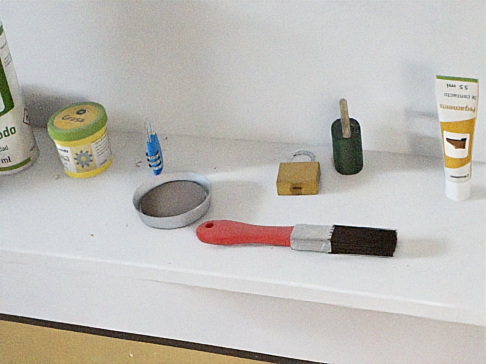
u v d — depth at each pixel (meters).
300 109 1.009
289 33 0.946
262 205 0.967
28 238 0.977
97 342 1.402
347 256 0.896
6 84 1.002
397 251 0.893
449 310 0.839
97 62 1.045
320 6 0.913
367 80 0.958
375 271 0.877
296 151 1.010
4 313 1.426
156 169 1.019
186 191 0.984
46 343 1.444
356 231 0.894
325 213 0.946
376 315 1.187
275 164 1.017
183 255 0.925
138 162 1.052
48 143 1.108
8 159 1.057
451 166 0.912
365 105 0.980
